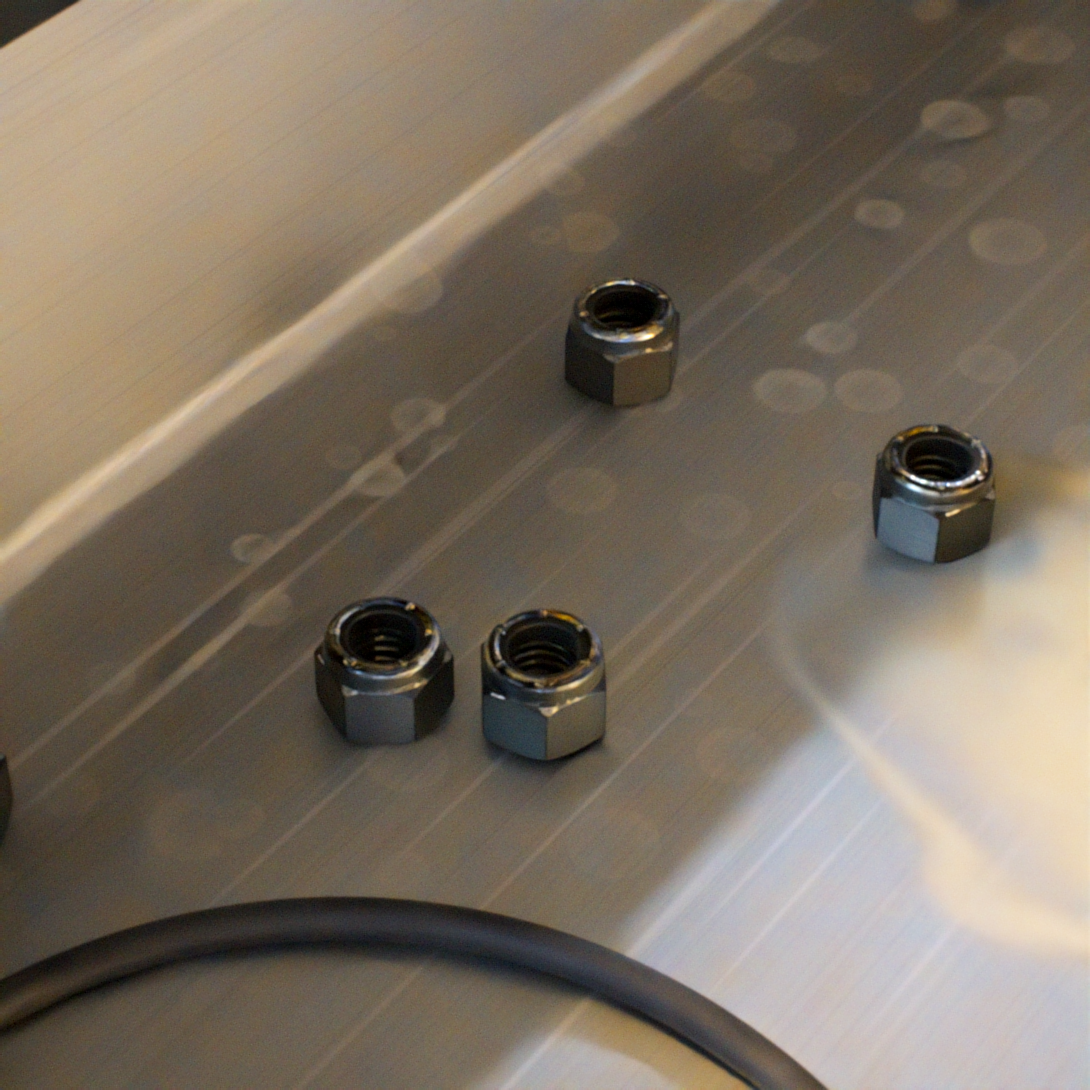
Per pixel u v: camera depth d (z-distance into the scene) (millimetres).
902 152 422
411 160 392
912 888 315
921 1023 301
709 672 340
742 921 311
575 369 377
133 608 348
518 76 406
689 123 428
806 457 370
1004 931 310
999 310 394
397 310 393
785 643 344
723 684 339
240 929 305
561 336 389
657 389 377
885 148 423
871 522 361
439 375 383
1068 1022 301
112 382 357
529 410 377
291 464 369
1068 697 336
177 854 318
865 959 307
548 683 322
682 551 356
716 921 311
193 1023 301
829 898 314
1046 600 349
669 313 374
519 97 408
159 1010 302
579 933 310
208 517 361
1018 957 308
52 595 350
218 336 371
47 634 345
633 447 371
